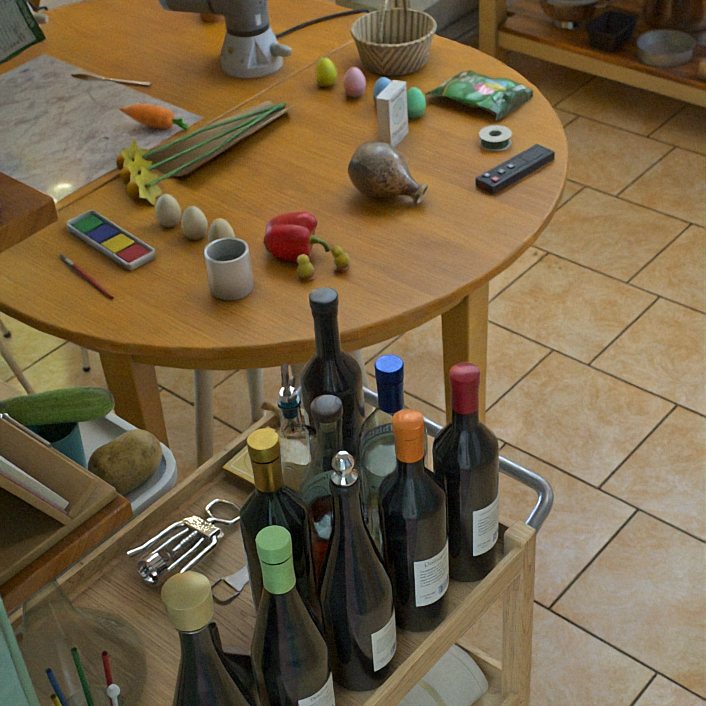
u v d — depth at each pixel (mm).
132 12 2875
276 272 2055
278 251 2051
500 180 2195
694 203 3457
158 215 2155
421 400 2907
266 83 2568
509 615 1609
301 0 2868
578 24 3883
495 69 2551
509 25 3926
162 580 1527
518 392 2905
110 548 1565
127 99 2550
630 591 2440
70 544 1131
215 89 2562
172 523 1624
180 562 1545
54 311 2011
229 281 1977
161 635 1486
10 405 1605
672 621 2379
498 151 2304
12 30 2292
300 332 1929
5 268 2113
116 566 1573
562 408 2853
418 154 2314
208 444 2329
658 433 2772
